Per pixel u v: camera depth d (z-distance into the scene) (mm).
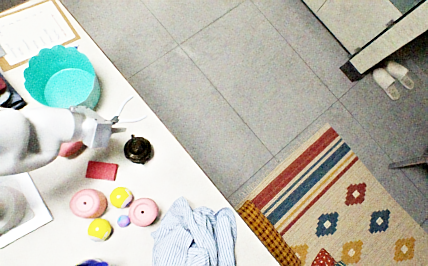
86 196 844
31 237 879
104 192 939
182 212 892
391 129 2039
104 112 992
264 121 1890
